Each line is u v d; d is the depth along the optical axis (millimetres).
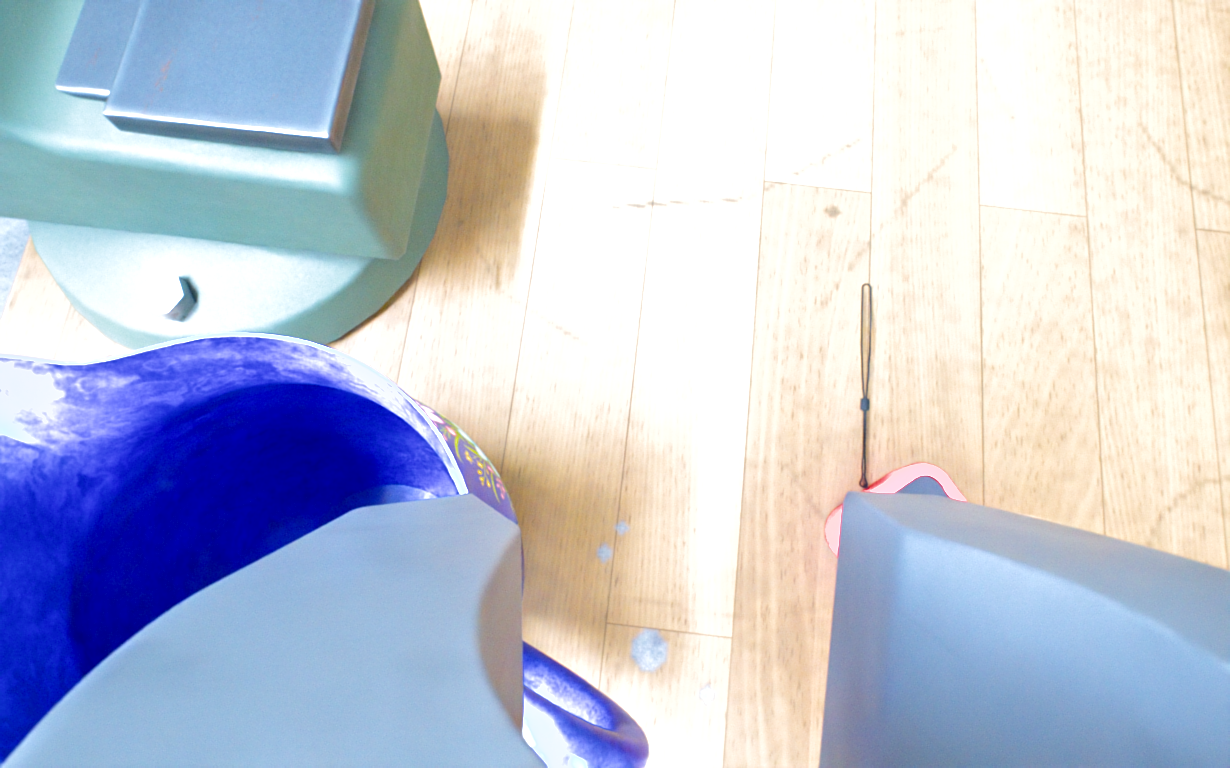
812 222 289
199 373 157
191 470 203
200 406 173
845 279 283
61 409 152
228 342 149
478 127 299
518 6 314
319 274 255
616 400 270
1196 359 277
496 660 60
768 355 275
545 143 297
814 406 270
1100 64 310
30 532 150
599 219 289
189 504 209
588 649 248
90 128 199
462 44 309
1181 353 277
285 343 150
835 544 251
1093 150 299
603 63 307
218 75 195
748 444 267
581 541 257
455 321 277
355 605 51
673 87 304
